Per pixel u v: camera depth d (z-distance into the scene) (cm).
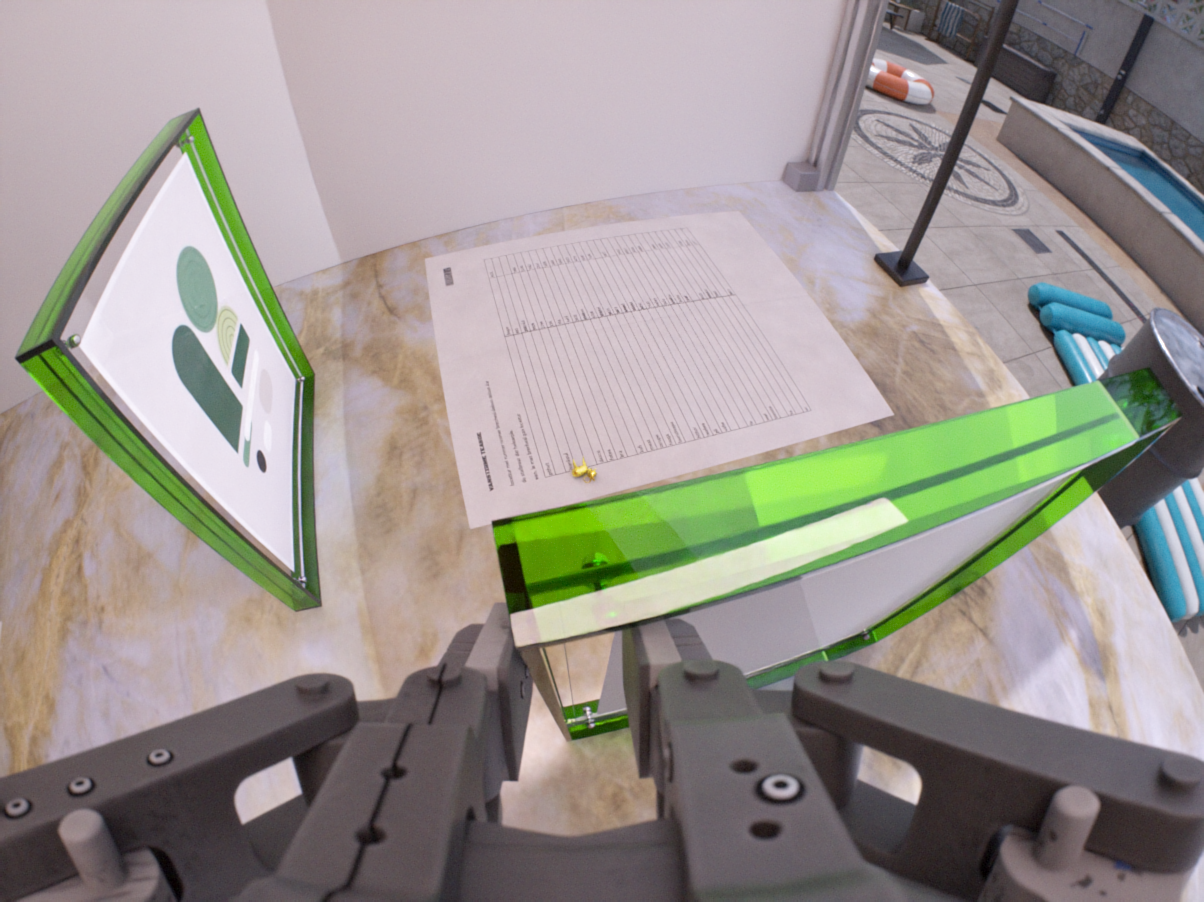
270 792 29.8
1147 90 360.9
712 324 56.0
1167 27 286.2
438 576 40.3
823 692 6.3
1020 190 293.3
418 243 63.2
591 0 45.0
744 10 50.0
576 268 60.4
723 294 58.8
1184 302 235.4
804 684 6.6
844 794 6.1
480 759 5.6
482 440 47.2
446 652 9.3
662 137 63.4
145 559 38.8
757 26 52.3
